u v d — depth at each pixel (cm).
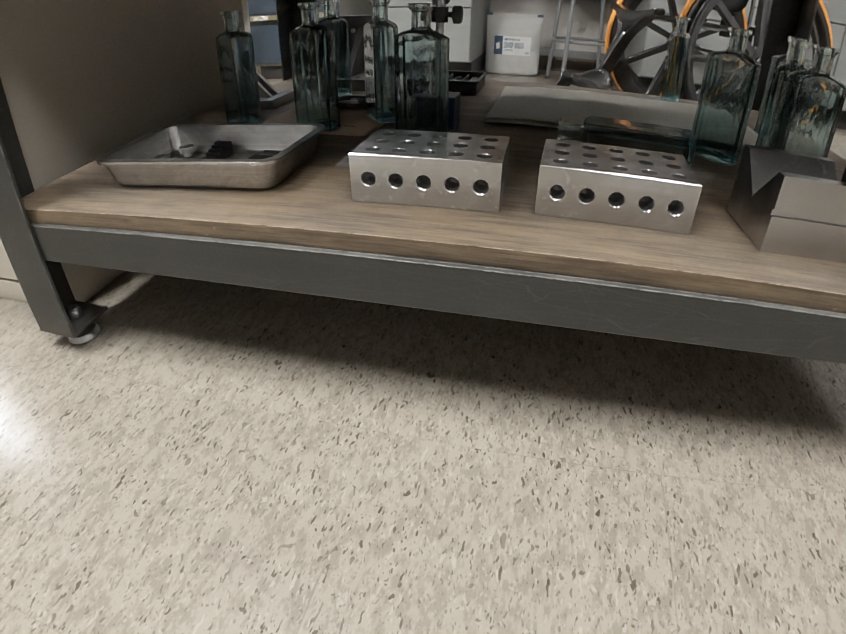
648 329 43.5
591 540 43.7
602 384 61.3
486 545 43.5
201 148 66.9
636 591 39.3
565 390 60.4
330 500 47.2
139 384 59.8
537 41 256.4
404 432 54.7
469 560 42.2
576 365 64.3
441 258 44.8
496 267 44.2
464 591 39.8
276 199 52.2
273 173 53.2
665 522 44.9
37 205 53.5
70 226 52.5
